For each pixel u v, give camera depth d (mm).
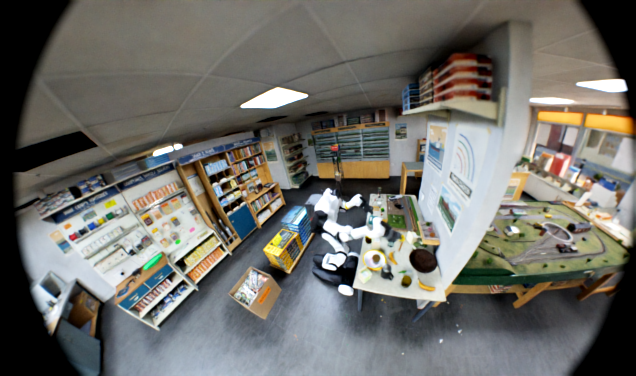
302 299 1526
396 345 881
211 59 390
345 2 265
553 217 677
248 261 2198
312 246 2391
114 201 902
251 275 1494
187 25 196
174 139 1506
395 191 3647
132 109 395
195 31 229
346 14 319
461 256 688
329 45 515
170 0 111
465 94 421
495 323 657
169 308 1162
